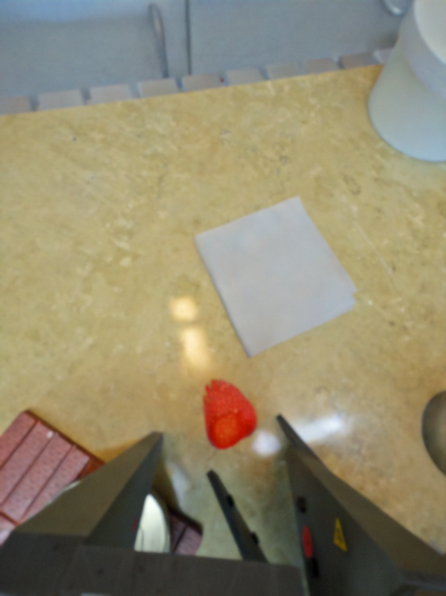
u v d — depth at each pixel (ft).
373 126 0.967
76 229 0.753
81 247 0.740
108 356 0.667
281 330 0.710
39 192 0.774
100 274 0.723
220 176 0.848
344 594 0.277
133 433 0.625
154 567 0.183
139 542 0.545
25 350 0.654
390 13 1.293
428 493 0.648
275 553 0.587
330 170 0.895
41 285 0.701
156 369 0.669
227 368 0.685
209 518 0.593
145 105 0.898
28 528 0.208
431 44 0.729
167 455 0.619
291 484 0.468
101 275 0.723
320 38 1.396
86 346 0.669
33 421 0.594
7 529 0.539
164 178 0.826
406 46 0.761
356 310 0.763
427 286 0.805
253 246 0.772
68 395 0.635
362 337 0.742
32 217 0.751
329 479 0.367
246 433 0.567
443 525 0.632
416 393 0.712
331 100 0.984
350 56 1.069
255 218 0.781
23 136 0.821
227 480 0.616
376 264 0.811
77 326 0.680
